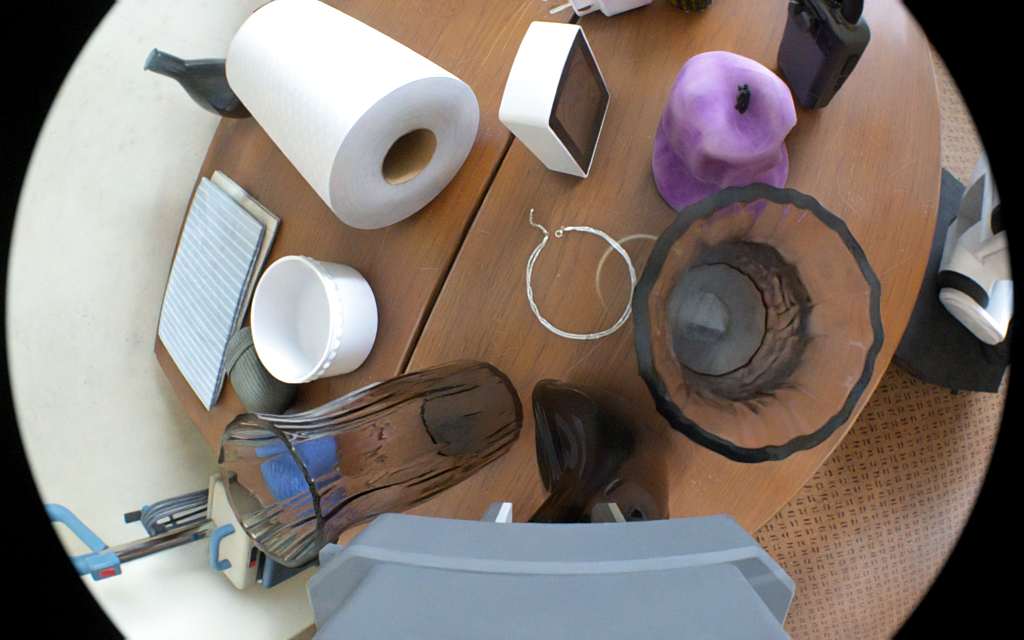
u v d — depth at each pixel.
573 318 0.320
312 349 0.398
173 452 0.683
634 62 0.302
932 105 0.206
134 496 0.600
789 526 0.867
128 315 0.508
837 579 0.793
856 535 0.788
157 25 0.333
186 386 0.500
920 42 0.200
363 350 0.364
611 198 0.310
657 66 0.296
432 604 0.071
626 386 0.306
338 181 0.262
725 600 0.065
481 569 0.085
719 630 0.056
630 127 0.305
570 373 0.320
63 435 0.419
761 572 0.079
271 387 0.370
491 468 0.341
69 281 0.384
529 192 0.331
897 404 0.773
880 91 0.228
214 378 0.446
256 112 0.303
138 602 0.500
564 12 0.321
